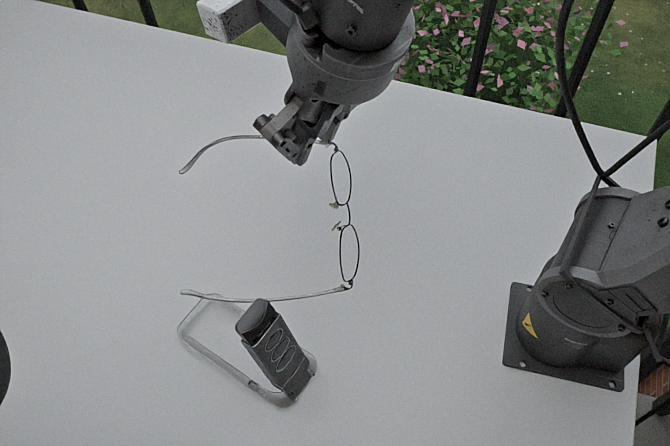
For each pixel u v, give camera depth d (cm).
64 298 53.2
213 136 63.4
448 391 47.8
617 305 35.8
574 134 62.3
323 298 52.6
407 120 64.0
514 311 51.0
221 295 53.0
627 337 42.5
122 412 47.5
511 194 58.3
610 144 61.4
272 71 68.7
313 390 48.1
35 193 59.8
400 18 33.3
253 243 55.9
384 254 54.9
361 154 61.5
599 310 37.3
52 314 52.4
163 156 62.0
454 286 52.9
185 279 54.0
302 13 33.7
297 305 52.3
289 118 40.4
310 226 56.8
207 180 60.1
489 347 49.7
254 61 69.7
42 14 75.4
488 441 45.6
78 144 63.2
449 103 65.2
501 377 48.3
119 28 73.6
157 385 48.6
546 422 46.2
